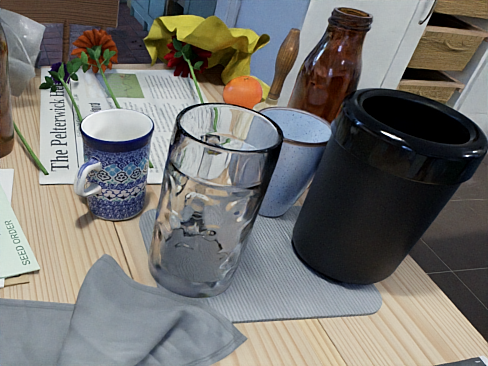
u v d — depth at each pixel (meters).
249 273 0.461
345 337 0.414
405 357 0.400
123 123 0.493
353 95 0.383
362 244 0.408
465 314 1.488
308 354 0.399
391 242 0.398
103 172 0.468
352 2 1.630
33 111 0.704
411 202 0.364
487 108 2.084
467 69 1.964
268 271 0.465
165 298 0.432
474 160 0.332
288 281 0.456
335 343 0.409
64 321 0.414
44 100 0.721
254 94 0.692
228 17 2.119
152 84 0.781
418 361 0.398
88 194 0.472
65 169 0.579
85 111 0.697
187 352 0.394
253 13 1.988
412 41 1.770
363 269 0.428
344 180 0.388
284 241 0.499
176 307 0.409
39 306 0.425
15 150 0.619
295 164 0.455
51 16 0.857
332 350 0.403
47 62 2.882
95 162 0.459
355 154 0.366
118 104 0.659
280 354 0.398
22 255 0.463
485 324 1.461
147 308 0.412
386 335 0.417
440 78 2.083
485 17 1.756
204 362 0.388
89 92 0.748
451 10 1.720
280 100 1.903
